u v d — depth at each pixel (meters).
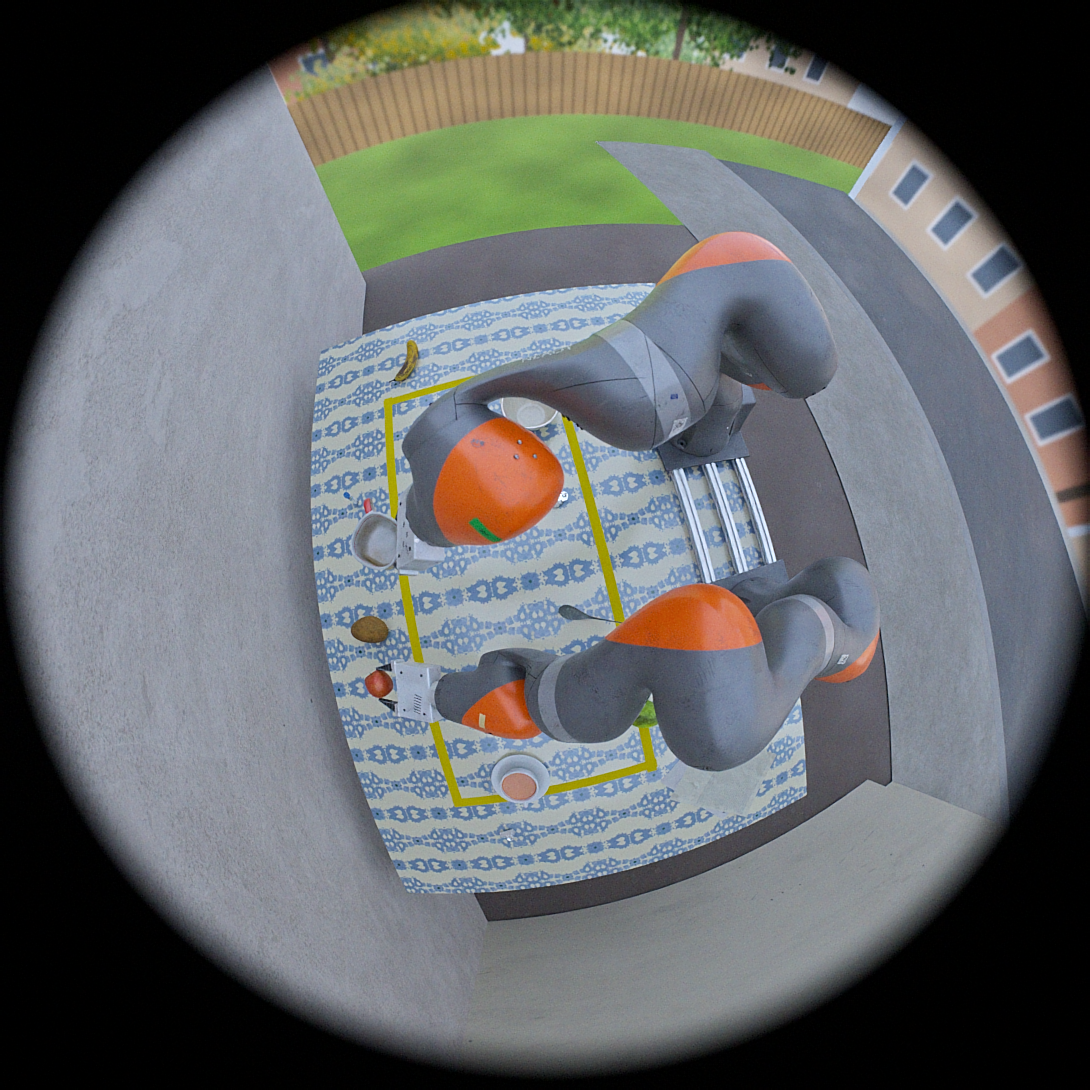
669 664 0.366
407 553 0.518
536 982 0.817
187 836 0.313
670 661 0.366
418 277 2.222
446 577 0.990
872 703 1.558
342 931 0.501
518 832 0.824
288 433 1.127
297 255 1.140
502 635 0.958
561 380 0.342
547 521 1.026
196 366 0.613
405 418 1.099
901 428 1.993
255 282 0.850
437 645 0.949
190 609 0.543
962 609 1.658
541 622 0.966
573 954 0.965
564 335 1.173
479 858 0.797
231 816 0.428
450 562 1.000
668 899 1.221
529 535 1.017
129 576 0.390
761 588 0.846
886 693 1.566
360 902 0.628
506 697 0.599
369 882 0.720
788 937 0.710
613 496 1.043
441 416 0.351
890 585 1.716
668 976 0.732
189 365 0.585
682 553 1.008
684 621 0.372
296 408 1.199
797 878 0.999
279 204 0.912
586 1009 0.655
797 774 0.843
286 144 0.862
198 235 0.526
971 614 1.645
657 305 0.325
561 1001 0.706
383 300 2.172
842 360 2.110
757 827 1.417
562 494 1.026
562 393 0.350
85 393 0.303
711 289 0.309
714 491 1.022
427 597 0.978
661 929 1.013
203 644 0.556
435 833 0.815
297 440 1.192
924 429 2.009
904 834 0.874
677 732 0.347
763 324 0.320
